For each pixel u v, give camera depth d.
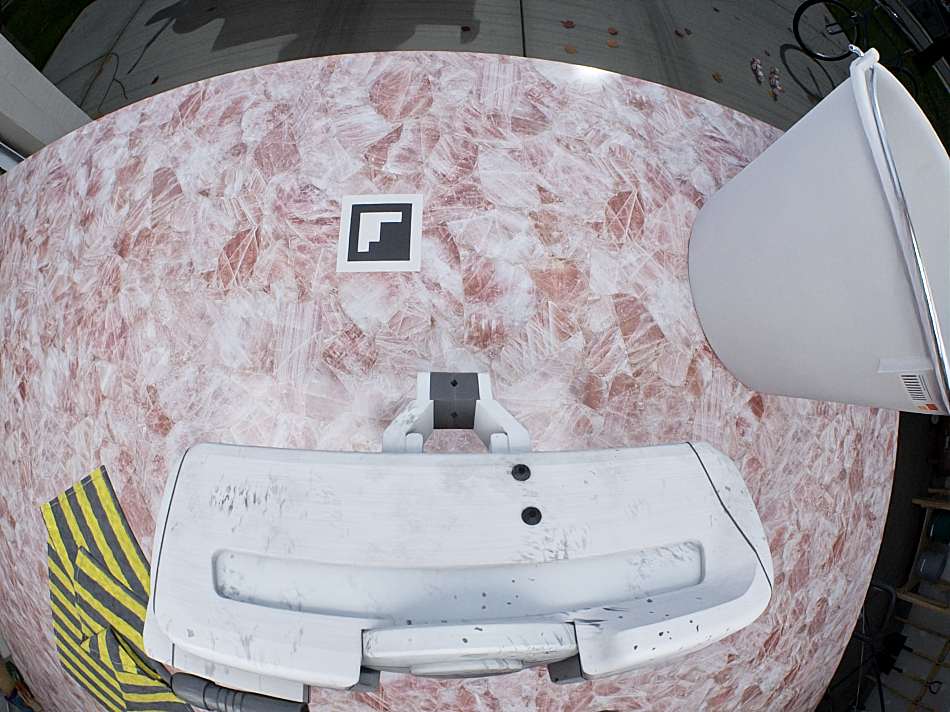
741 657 0.393
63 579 0.297
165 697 0.301
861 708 1.254
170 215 0.352
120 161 0.345
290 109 0.372
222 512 0.103
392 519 0.110
